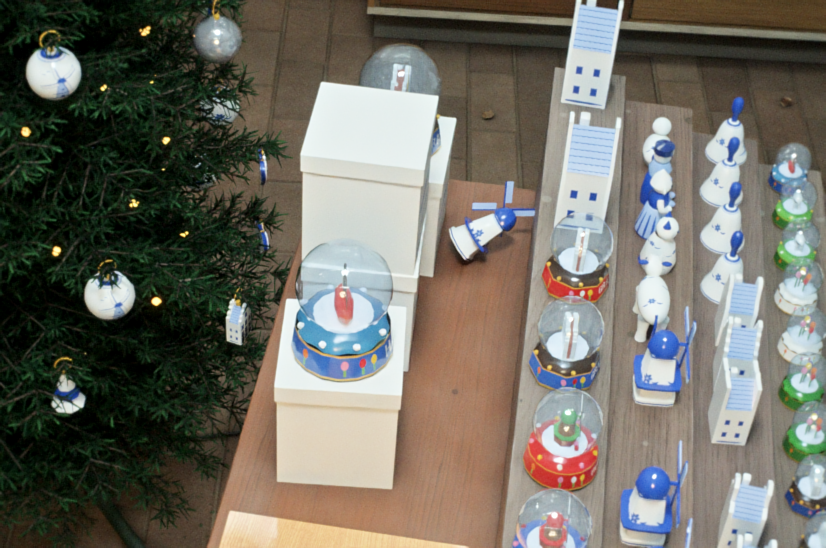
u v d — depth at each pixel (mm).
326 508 1642
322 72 3372
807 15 3347
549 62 3450
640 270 1679
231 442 2585
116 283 1775
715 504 1492
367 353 1554
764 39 3464
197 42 1828
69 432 2124
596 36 1777
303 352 1566
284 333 1615
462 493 1667
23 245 1761
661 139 1721
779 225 1853
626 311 1630
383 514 1640
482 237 1911
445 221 1994
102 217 1808
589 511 1385
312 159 1593
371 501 1652
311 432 1607
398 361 1595
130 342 2013
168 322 2356
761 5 3331
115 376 2158
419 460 1698
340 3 3574
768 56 3495
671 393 1527
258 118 3239
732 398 1514
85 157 1883
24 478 2087
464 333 1846
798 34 3384
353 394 1562
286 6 3558
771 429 1568
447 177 1933
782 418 1628
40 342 2002
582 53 1785
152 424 2230
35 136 1707
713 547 1454
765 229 1853
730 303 1615
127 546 2374
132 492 2497
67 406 1965
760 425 1571
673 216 1749
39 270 2060
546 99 3347
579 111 1825
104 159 1806
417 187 1604
